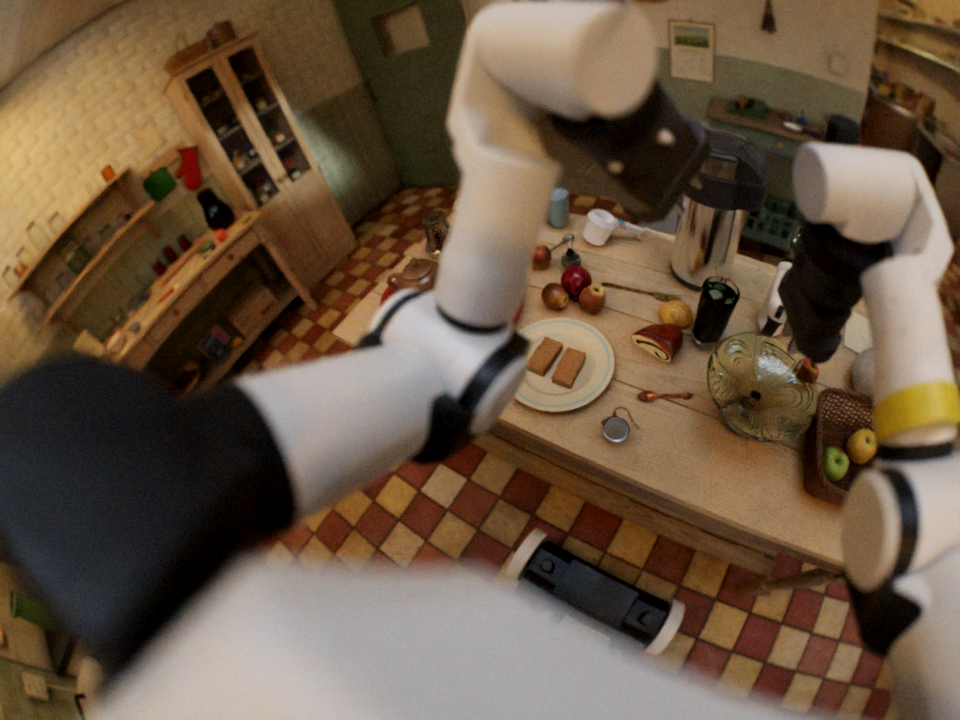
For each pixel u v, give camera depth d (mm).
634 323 787
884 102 1488
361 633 51
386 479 1528
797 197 221
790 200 1628
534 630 66
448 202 2917
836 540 395
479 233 239
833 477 430
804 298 294
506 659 55
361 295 2381
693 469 565
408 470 1535
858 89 876
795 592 836
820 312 271
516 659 56
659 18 1292
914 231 145
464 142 221
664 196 295
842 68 854
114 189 1316
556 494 1338
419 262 898
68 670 339
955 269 1278
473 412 267
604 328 797
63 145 901
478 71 201
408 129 2739
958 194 1148
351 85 2412
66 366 81
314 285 2599
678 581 1020
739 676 728
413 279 879
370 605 59
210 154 1650
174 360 2044
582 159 2965
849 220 179
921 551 82
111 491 67
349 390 202
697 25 1205
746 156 515
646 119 199
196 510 84
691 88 1527
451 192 3027
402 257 2545
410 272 885
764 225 1670
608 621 866
